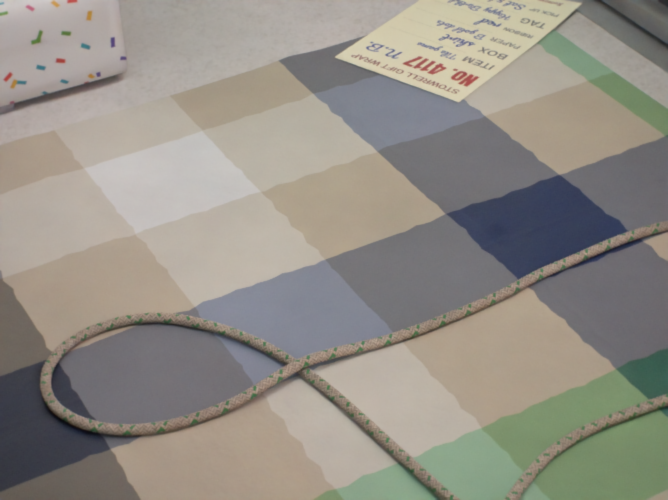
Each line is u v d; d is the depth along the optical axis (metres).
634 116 0.852
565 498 0.632
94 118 0.872
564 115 0.856
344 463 0.652
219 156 0.838
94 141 0.854
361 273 0.753
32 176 0.829
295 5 0.969
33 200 0.811
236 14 0.963
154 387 0.694
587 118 0.853
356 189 0.809
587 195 0.795
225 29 0.949
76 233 0.787
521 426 0.666
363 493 0.638
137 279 0.755
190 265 0.763
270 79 0.899
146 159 0.838
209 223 0.790
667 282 0.738
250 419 0.675
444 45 0.919
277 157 0.835
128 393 0.692
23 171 0.833
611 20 0.934
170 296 0.745
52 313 0.739
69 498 0.644
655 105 0.860
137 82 0.904
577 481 0.639
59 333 0.727
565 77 0.887
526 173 0.814
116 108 0.883
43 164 0.837
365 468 0.650
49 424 0.678
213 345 0.716
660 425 0.663
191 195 0.810
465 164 0.823
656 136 0.836
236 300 0.739
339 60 0.912
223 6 0.972
